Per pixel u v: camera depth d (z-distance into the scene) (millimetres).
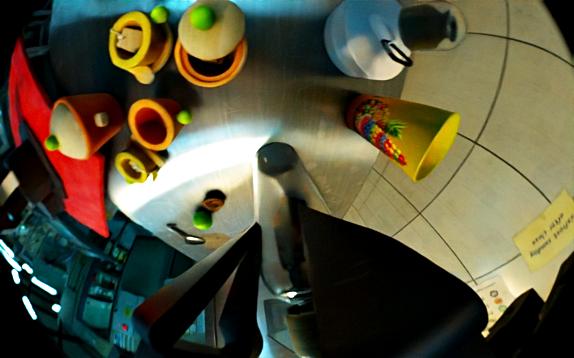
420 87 181
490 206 70
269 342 242
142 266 1028
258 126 154
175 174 158
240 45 70
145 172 106
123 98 76
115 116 71
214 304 347
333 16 77
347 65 106
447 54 100
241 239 59
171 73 88
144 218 191
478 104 81
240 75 114
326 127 179
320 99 152
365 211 406
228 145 158
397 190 281
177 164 150
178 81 96
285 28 93
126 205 156
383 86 156
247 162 181
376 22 57
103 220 115
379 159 339
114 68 51
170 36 60
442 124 58
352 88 150
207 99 118
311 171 225
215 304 343
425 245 185
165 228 228
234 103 130
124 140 101
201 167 165
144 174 108
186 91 105
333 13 77
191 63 68
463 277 78
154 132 98
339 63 114
